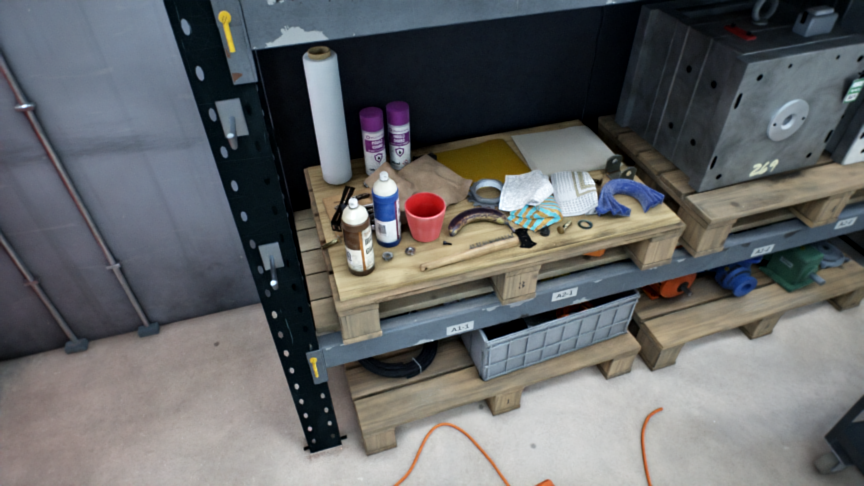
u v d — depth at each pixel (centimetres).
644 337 193.9
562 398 186.6
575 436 176.3
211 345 205.0
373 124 153.3
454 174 164.2
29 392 190.6
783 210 176.6
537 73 178.6
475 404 185.3
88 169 164.1
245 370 196.5
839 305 213.4
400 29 93.3
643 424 178.5
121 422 181.7
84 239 178.6
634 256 158.7
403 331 146.6
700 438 175.2
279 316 128.9
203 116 92.7
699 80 152.6
